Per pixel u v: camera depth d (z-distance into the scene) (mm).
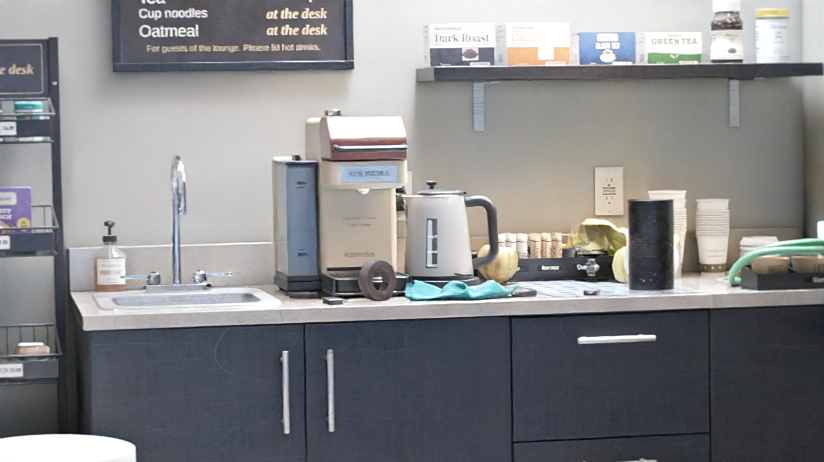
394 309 4399
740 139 5185
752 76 4973
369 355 4414
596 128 5109
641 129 5132
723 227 5053
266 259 4943
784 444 4611
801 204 5226
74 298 4676
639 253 4550
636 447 4543
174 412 4337
